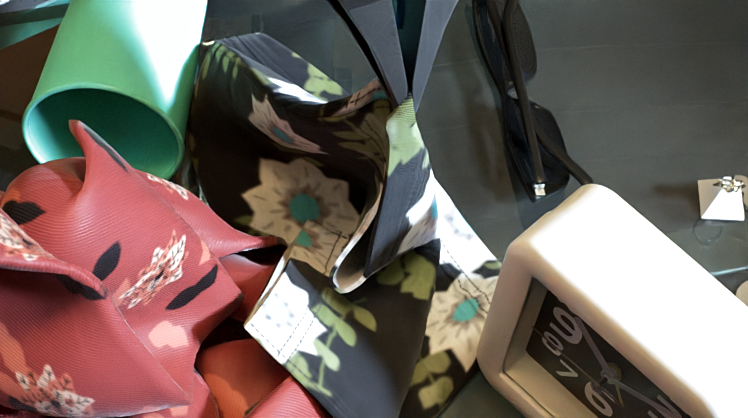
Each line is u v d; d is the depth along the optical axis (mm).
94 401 464
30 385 456
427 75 492
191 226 551
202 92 608
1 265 414
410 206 538
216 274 525
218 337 571
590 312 484
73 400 461
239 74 577
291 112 533
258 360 547
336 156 574
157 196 499
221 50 600
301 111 529
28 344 453
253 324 513
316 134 536
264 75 566
